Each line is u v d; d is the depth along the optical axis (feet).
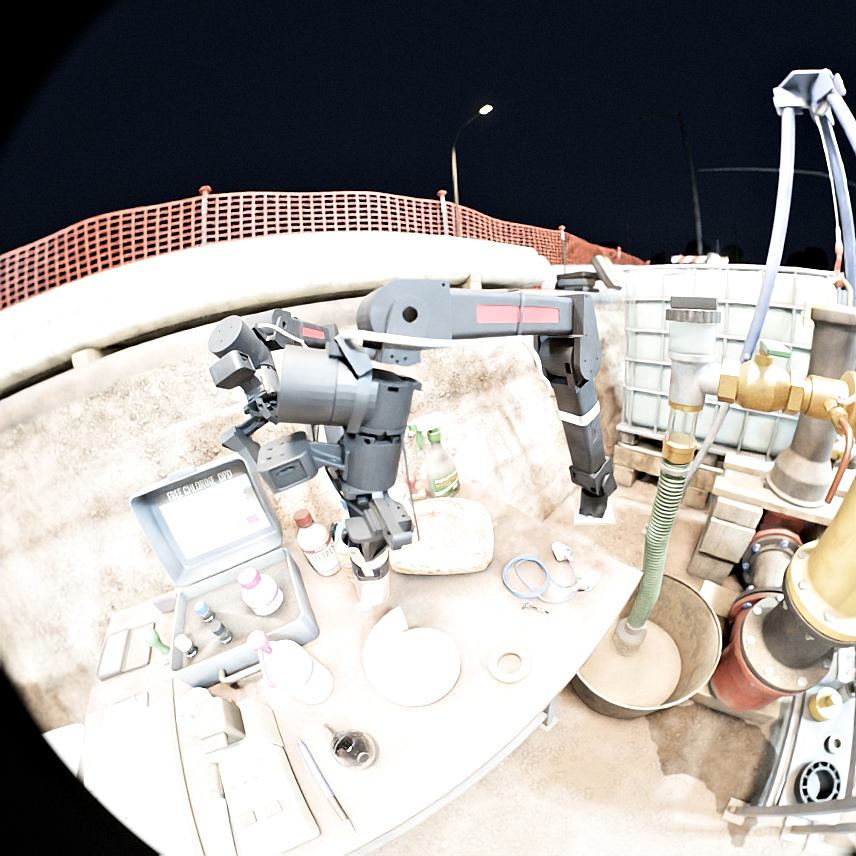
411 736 0.582
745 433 3.889
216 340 0.809
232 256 2.676
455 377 4.729
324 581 1.330
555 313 1.075
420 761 0.484
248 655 0.665
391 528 0.650
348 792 0.295
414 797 0.337
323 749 0.435
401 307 0.642
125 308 1.535
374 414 0.689
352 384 0.621
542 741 1.583
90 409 1.012
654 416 5.113
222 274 2.568
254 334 0.966
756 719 1.072
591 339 1.181
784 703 1.092
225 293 2.714
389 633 0.935
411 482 2.098
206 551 1.085
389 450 0.747
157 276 1.842
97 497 1.023
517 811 0.848
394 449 0.764
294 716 0.530
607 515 1.800
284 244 4.141
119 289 1.407
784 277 2.839
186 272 2.163
